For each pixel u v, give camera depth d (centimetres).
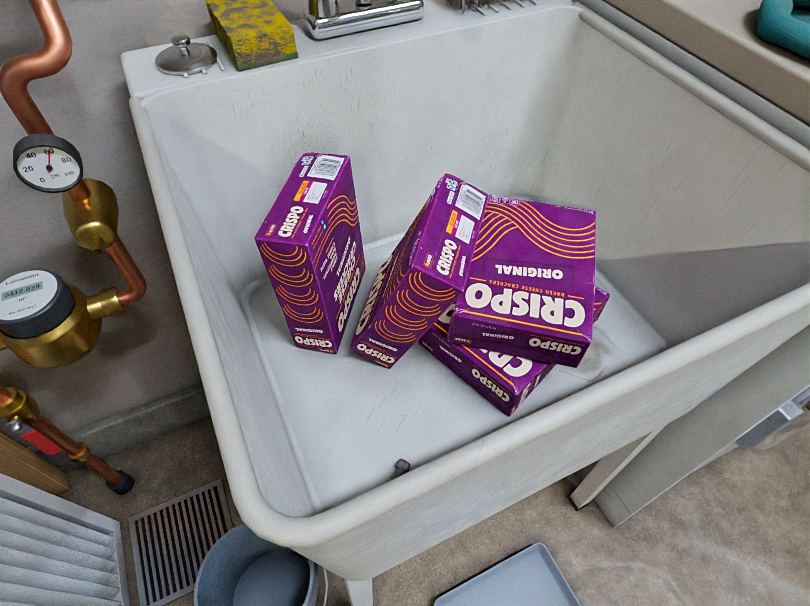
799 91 48.0
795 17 52.9
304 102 60.7
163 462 116.5
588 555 105.7
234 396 36.0
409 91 65.9
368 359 69.0
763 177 52.3
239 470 28.9
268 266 56.6
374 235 81.1
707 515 111.0
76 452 95.2
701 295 63.3
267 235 53.5
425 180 77.8
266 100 58.5
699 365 38.9
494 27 64.8
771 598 101.4
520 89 73.6
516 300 58.7
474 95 70.8
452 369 67.4
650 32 60.3
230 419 30.8
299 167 60.9
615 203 71.7
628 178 68.2
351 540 31.8
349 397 65.5
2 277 75.5
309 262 54.7
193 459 117.0
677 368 34.0
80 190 59.2
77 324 69.8
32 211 70.2
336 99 62.2
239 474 28.7
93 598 89.3
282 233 53.5
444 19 64.3
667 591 101.9
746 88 52.4
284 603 99.0
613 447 59.8
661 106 60.5
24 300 66.3
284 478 43.8
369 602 76.6
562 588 101.3
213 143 59.3
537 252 63.1
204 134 58.1
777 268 53.8
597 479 96.8
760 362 61.9
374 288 69.7
